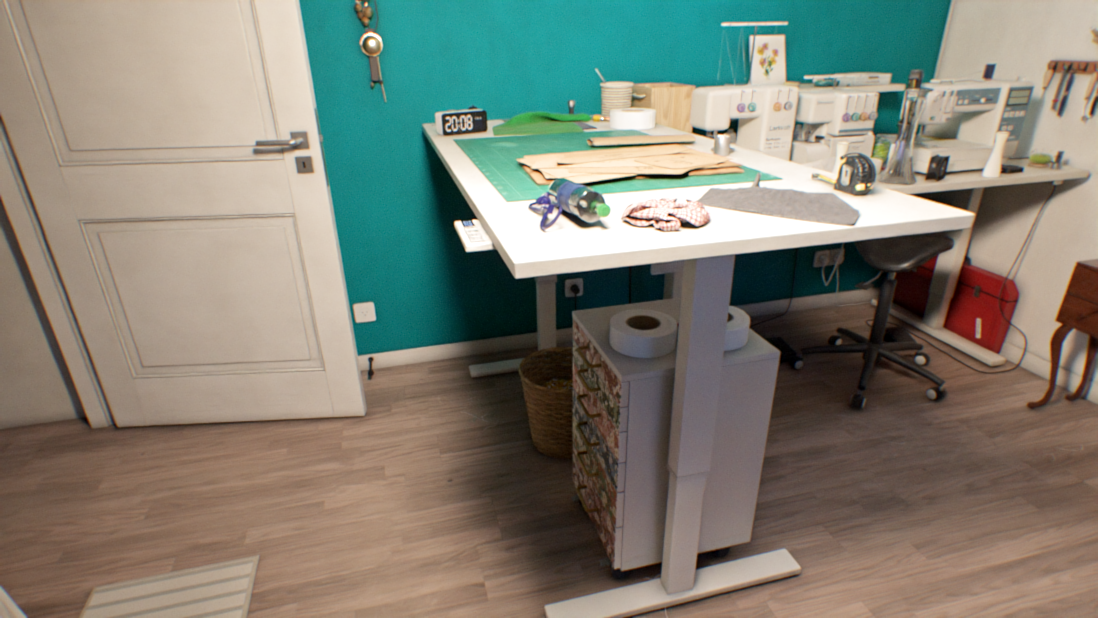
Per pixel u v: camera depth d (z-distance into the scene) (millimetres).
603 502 1570
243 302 2111
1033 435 2146
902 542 1709
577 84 2417
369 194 2382
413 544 1737
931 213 1041
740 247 940
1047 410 2284
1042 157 2256
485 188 1280
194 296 2092
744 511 1588
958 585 1574
